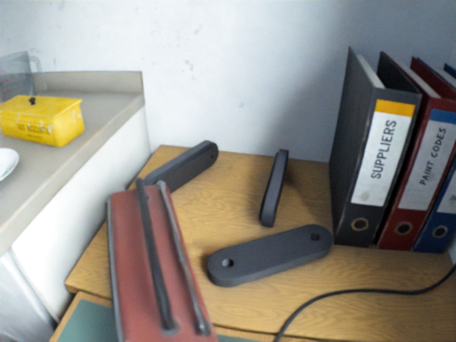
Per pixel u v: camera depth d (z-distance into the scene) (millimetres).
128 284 324
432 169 454
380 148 457
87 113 716
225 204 690
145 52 767
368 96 443
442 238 525
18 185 477
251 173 788
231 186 744
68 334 420
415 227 524
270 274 520
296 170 799
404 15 588
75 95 824
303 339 429
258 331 445
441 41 593
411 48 623
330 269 537
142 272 339
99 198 671
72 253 581
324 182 756
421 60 588
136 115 806
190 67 768
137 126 820
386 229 539
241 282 504
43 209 488
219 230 624
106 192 700
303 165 818
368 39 639
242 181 760
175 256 360
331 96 734
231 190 731
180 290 321
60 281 542
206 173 788
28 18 764
